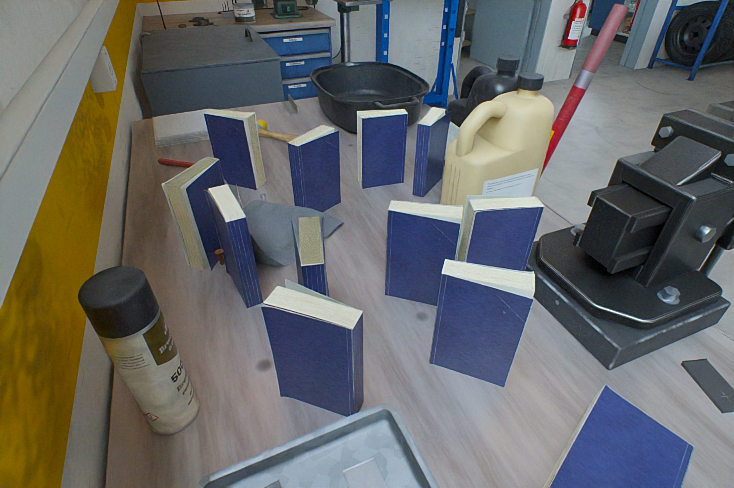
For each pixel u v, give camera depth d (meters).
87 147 0.810
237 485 0.489
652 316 0.608
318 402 0.565
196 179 0.714
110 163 0.968
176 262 0.814
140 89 1.895
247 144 0.959
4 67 0.524
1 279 0.325
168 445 0.530
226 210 0.635
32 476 0.373
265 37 2.744
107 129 1.023
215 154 1.015
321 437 0.514
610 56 5.516
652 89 4.428
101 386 0.586
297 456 0.513
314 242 0.572
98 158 0.872
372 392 0.591
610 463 0.475
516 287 0.502
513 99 0.783
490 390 0.593
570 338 0.668
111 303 0.406
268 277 0.781
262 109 1.477
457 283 0.522
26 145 0.431
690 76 4.671
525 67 4.582
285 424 0.553
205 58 1.780
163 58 1.780
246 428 0.548
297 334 0.491
